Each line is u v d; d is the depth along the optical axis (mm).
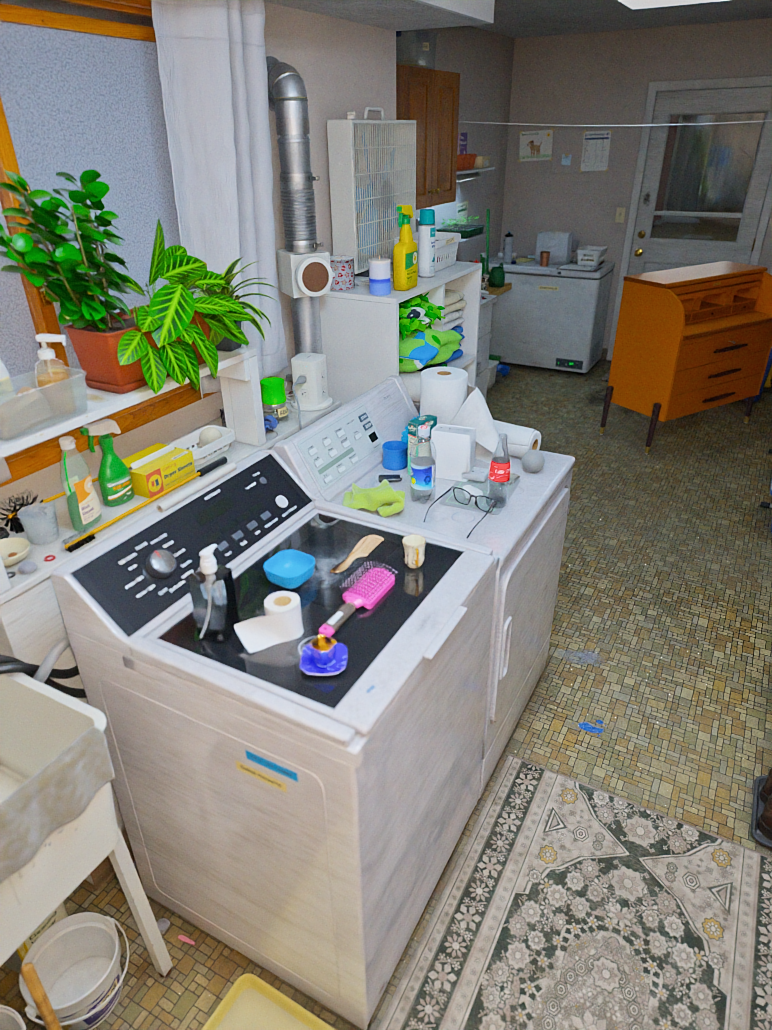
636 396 4428
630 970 1723
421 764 1500
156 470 1829
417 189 4015
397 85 3577
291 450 1887
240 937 1701
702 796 2168
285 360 2450
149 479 1814
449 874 1947
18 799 1166
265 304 2253
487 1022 1626
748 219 5299
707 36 4951
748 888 1905
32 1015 1537
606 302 5856
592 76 5374
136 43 1825
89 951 1754
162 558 1472
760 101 4967
